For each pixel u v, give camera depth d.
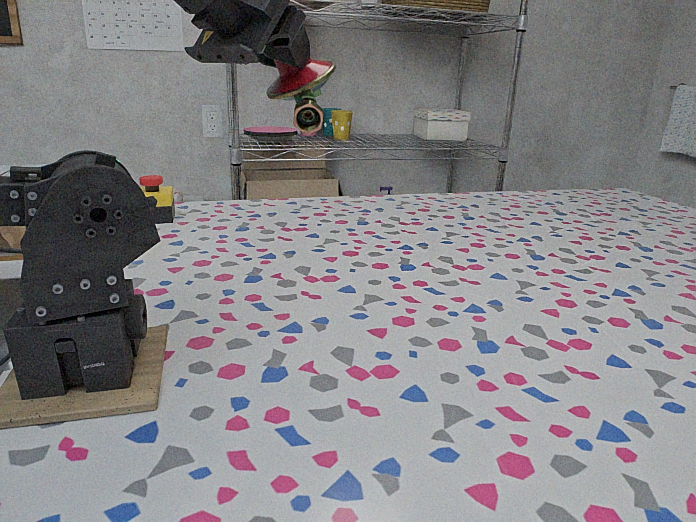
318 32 1.663
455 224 0.918
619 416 0.400
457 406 0.408
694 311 0.594
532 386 0.437
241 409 0.395
